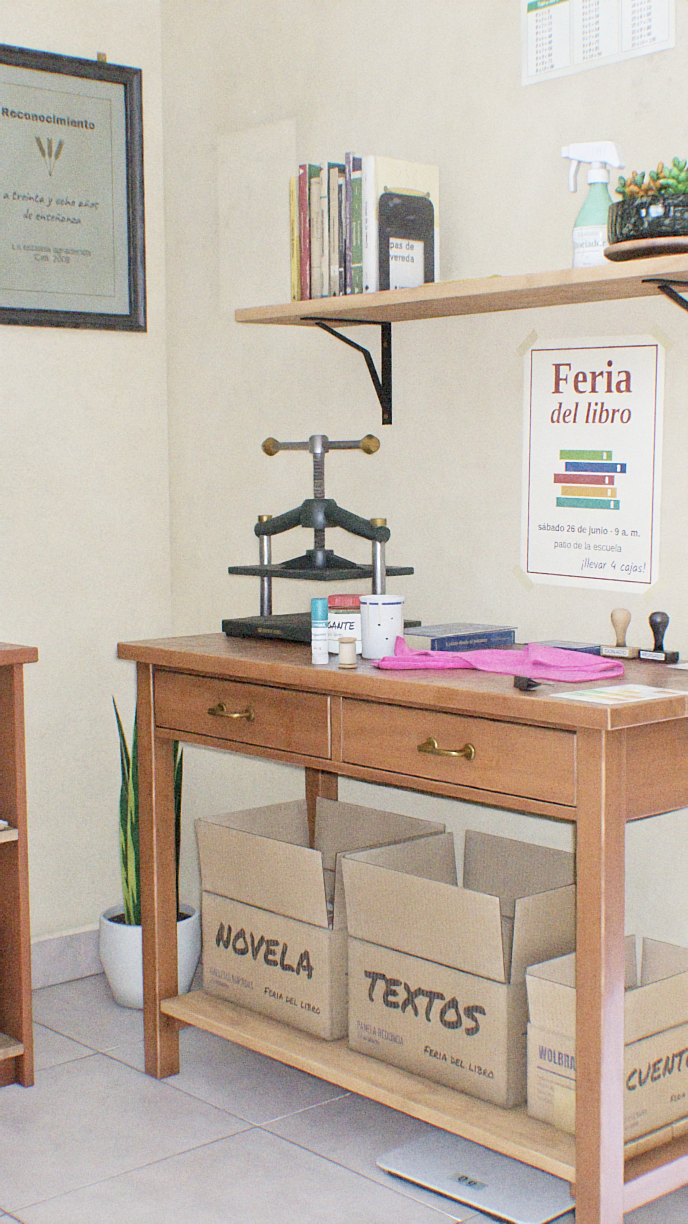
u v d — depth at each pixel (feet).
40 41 10.373
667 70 7.945
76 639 10.806
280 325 10.231
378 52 9.426
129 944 10.202
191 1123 8.548
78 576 10.788
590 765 6.659
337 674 7.686
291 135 10.038
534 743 6.896
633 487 8.251
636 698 6.690
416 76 9.211
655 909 8.327
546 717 6.732
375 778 7.662
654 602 8.208
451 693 7.133
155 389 11.104
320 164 8.927
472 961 7.599
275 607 10.446
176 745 10.535
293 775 10.419
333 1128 8.464
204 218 10.736
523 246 8.702
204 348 10.825
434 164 9.150
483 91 8.843
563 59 8.413
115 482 10.935
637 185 7.315
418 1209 7.539
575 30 8.344
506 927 8.549
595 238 7.855
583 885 6.727
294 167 10.036
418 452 9.391
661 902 8.296
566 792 6.781
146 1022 9.188
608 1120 6.761
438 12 9.053
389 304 8.408
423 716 7.386
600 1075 6.726
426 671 7.656
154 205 11.012
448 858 8.744
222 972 9.070
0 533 10.388
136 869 10.291
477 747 7.146
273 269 10.247
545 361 8.629
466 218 8.995
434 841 8.684
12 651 8.737
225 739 8.526
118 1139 8.354
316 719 7.943
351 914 8.208
